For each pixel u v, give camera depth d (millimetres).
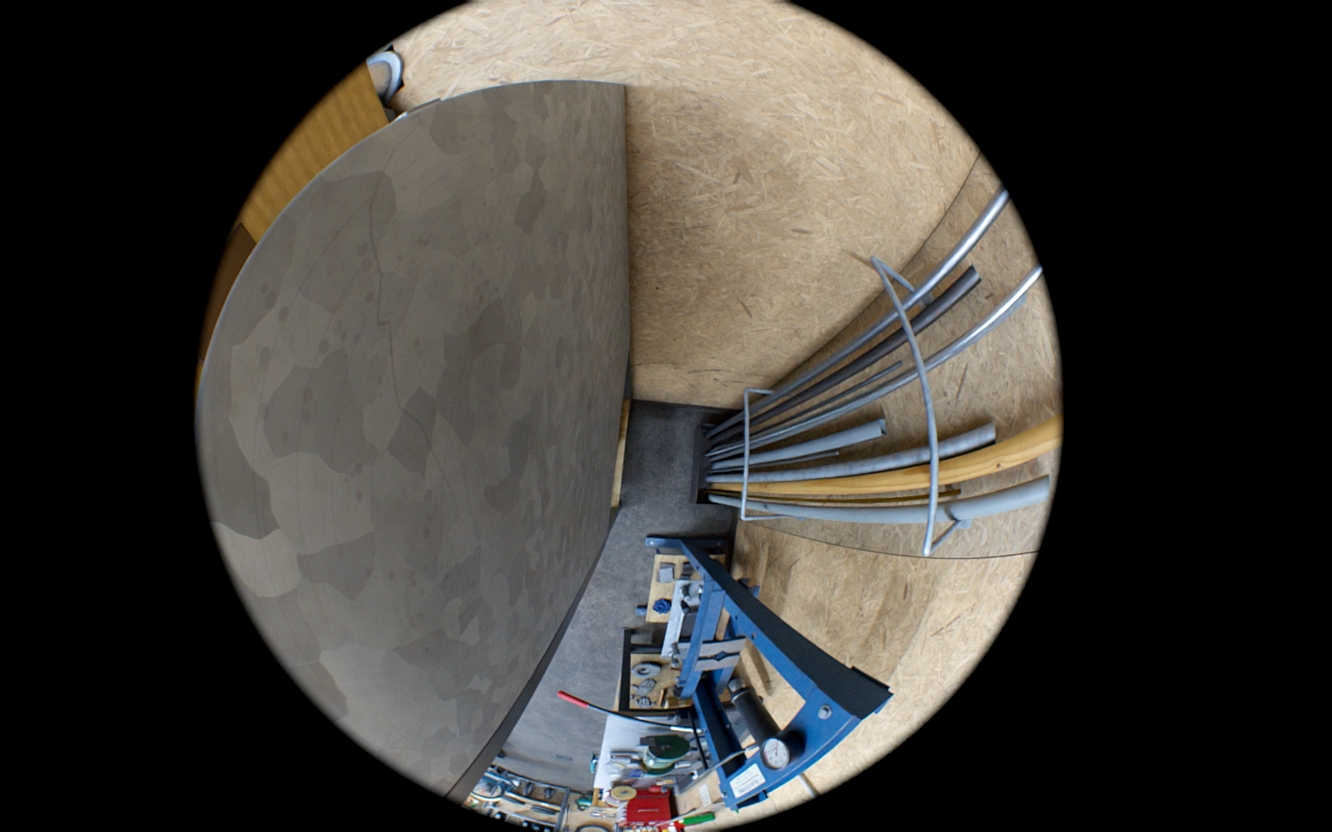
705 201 360
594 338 275
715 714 301
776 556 835
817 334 678
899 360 341
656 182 335
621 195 307
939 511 142
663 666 931
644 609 1231
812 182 231
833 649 270
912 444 306
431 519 53
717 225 411
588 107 87
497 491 96
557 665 1089
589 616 1254
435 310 52
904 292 299
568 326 177
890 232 218
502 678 61
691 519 1452
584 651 1150
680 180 323
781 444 1013
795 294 544
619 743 287
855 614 286
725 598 579
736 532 1321
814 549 610
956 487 131
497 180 55
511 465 109
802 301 560
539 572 143
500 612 83
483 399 84
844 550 463
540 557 147
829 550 532
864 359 439
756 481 942
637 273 593
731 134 201
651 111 185
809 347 762
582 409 254
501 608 85
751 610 452
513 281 91
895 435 373
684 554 1207
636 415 1655
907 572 190
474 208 52
